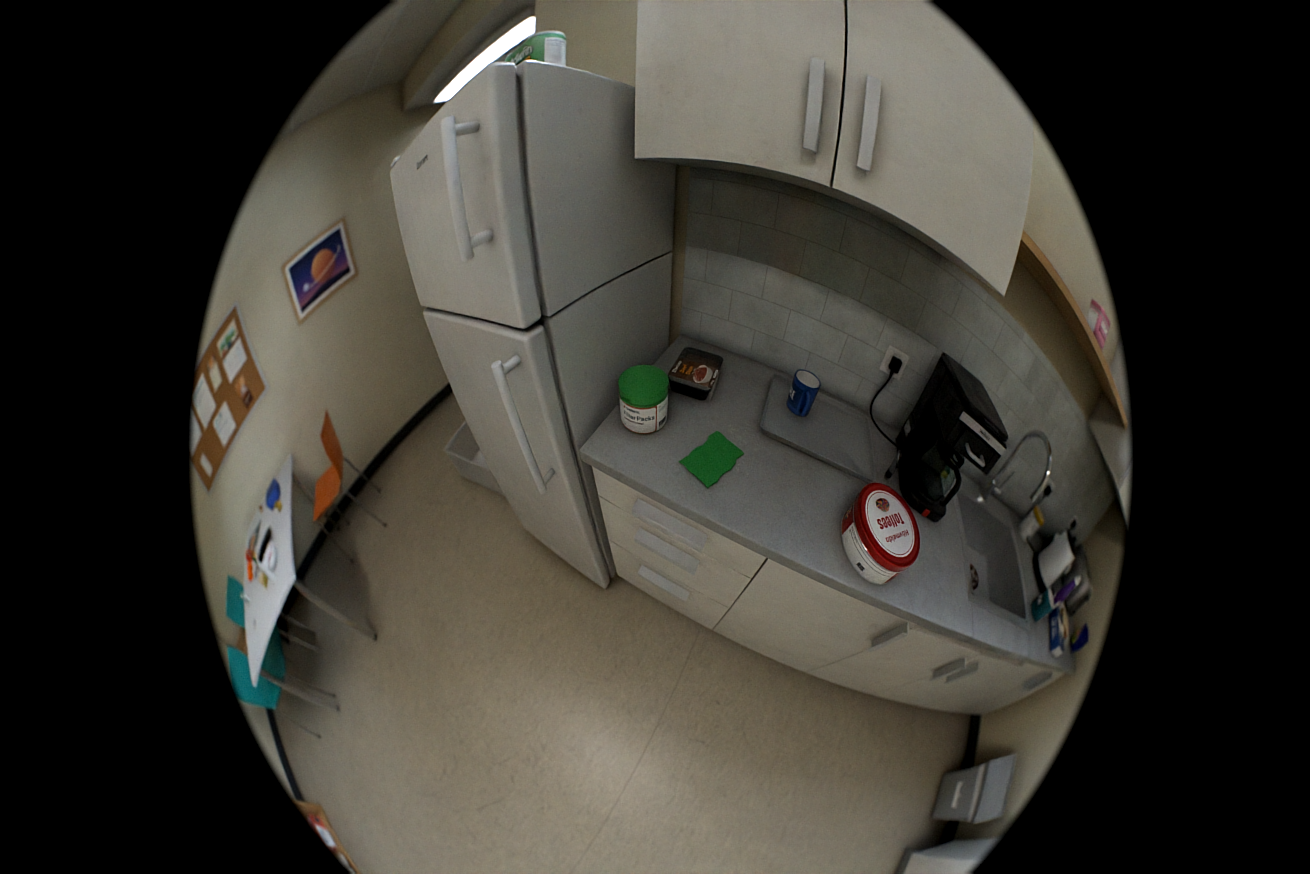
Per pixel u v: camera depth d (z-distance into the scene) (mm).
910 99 123
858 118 208
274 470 632
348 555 1167
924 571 457
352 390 1283
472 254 310
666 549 773
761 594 706
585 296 545
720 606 892
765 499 588
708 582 816
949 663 456
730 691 1037
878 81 130
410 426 1926
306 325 726
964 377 419
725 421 734
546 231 383
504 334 468
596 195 441
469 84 155
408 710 756
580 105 293
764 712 966
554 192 357
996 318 353
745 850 554
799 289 710
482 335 508
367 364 1361
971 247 206
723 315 890
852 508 512
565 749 849
